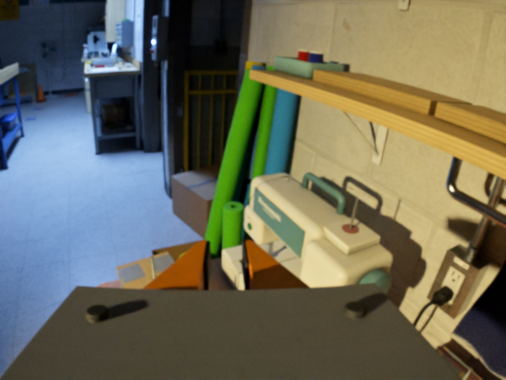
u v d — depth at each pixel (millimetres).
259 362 63
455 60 510
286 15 928
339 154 829
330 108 832
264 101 980
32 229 2055
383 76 663
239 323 78
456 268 521
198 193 2134
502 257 483
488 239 504
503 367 258
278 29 977
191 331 73
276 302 88
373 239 513
